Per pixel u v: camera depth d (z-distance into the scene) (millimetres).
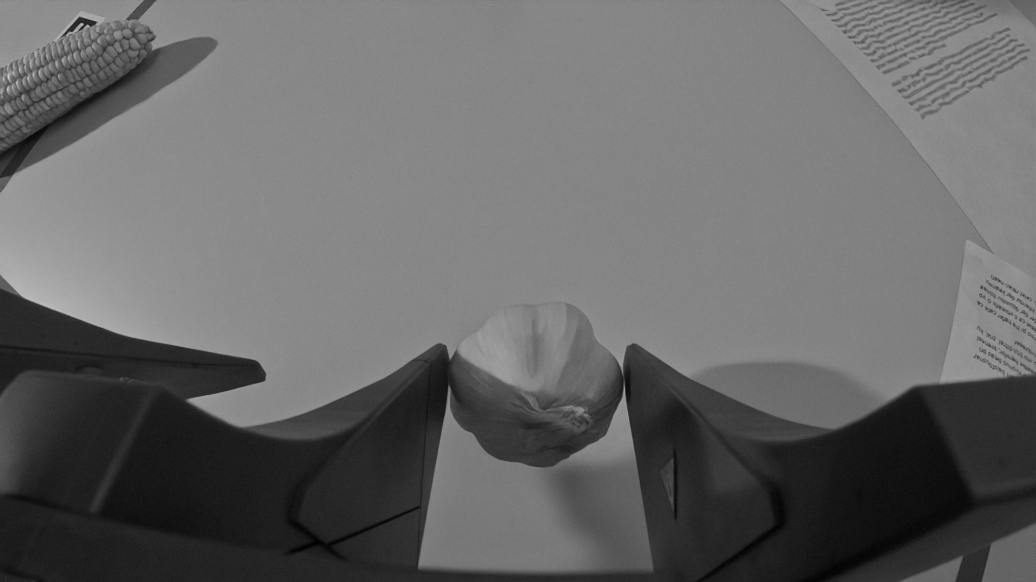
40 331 82
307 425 76
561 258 217
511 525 181
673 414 98
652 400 114
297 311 213
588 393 132
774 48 256
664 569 102
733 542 66
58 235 233
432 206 227
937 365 193
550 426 121
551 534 179
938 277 207
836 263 211
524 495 184
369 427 82
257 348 207
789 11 267
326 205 230
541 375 129
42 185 246
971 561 162
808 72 250
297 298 215
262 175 238
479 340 140
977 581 159
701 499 81
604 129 239
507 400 128
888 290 206
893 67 251
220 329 211
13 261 229
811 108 241
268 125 249
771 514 56
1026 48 260
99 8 303
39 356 80
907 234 215
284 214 229
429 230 223
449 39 263
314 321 211
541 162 233
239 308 214
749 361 198
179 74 268
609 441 190
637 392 129
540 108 244
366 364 204
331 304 213
